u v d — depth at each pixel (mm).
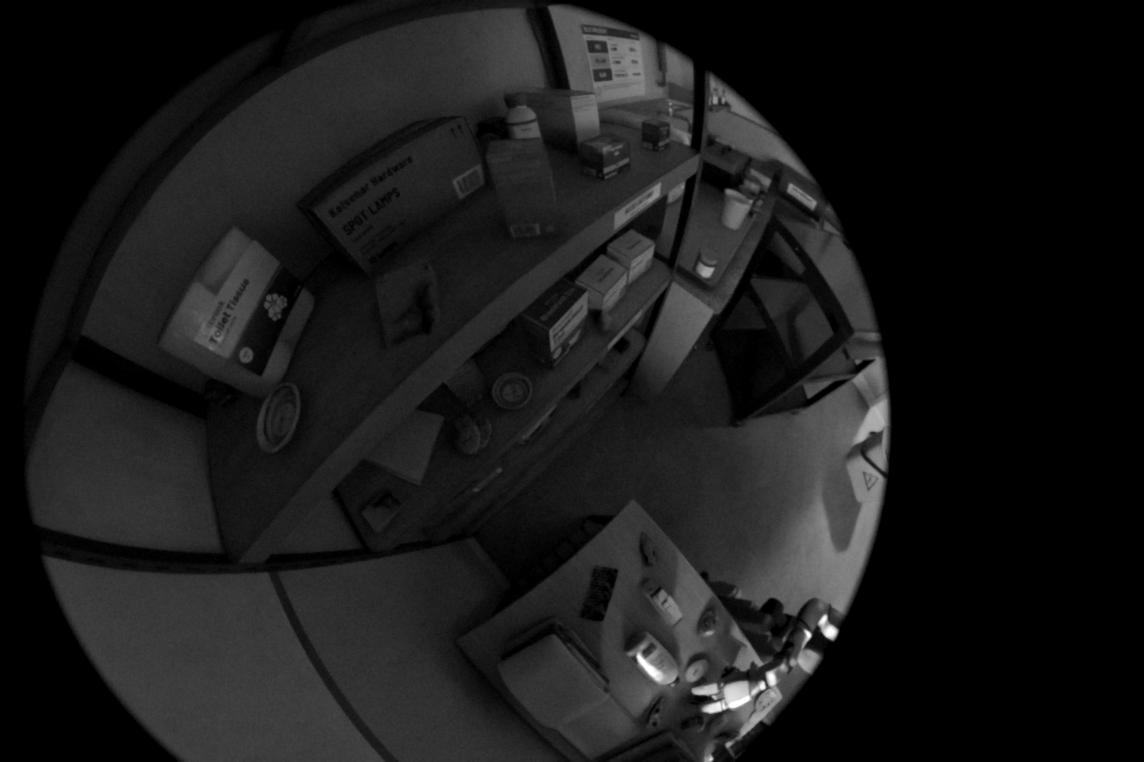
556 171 328
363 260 346
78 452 152
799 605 557
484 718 428
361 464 763
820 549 592
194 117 104
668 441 1275
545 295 533
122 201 111
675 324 806
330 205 258
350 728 242
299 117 228
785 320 600
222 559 308
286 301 349
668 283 632
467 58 237
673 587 473
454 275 311
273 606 343
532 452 1004
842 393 691
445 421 711
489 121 368
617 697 413
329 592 476
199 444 434
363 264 350
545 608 574
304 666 293
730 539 966
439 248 340
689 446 1217
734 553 929
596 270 581
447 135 259
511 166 203
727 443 1120
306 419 325
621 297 640
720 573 932
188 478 360
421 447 708
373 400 292
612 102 411
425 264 291
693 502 1126
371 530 690
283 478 311
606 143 238
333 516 695
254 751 115
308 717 217
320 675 299
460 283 303
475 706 453
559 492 1425
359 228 306
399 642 501
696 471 1164
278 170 286
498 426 658
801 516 752
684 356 872
